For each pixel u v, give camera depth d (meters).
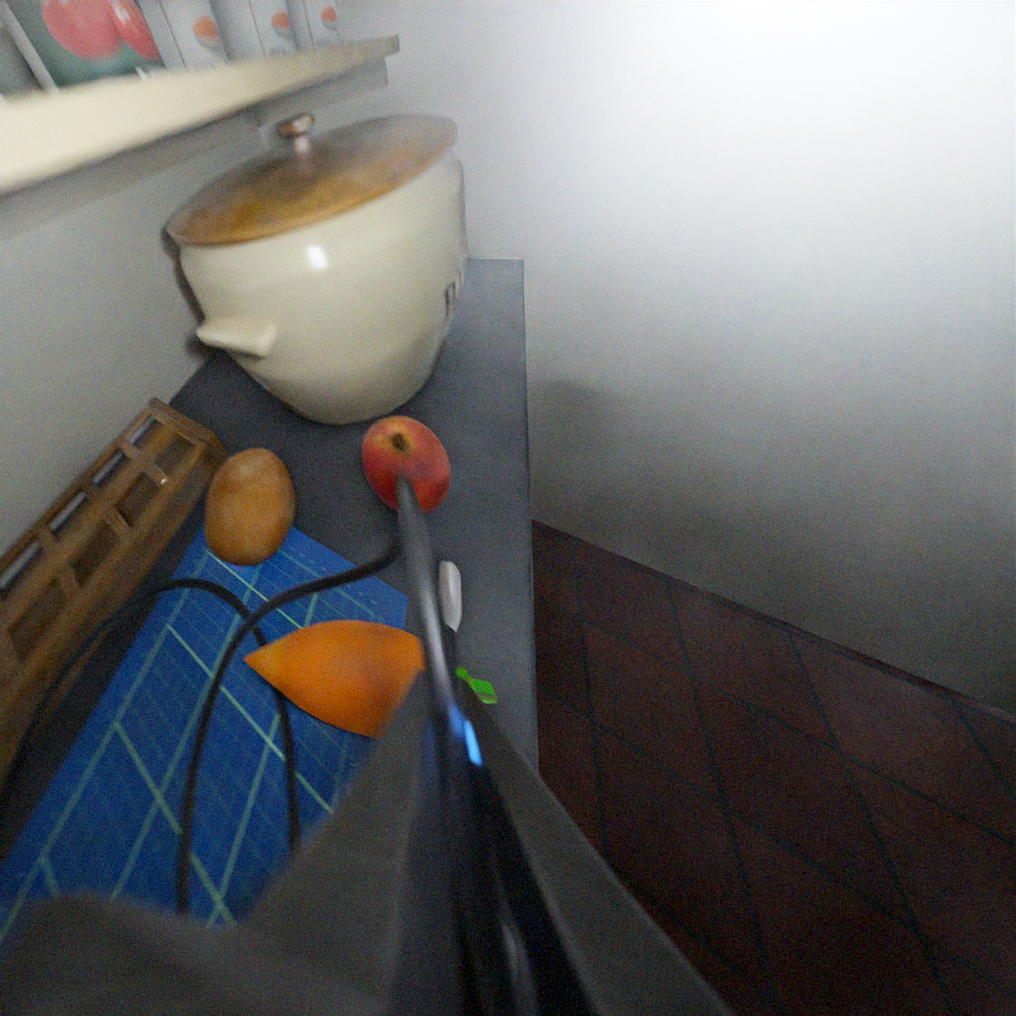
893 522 0.424
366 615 0.213
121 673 0.227
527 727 0.163
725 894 0.447
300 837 0.155
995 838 0.428
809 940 0.414
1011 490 0.350
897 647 0.519
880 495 0.415
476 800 0.057
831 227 0.312
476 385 0.329
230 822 0.166
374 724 0.159
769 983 0.403
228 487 0.273
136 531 0.269
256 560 0.241
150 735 0.199
